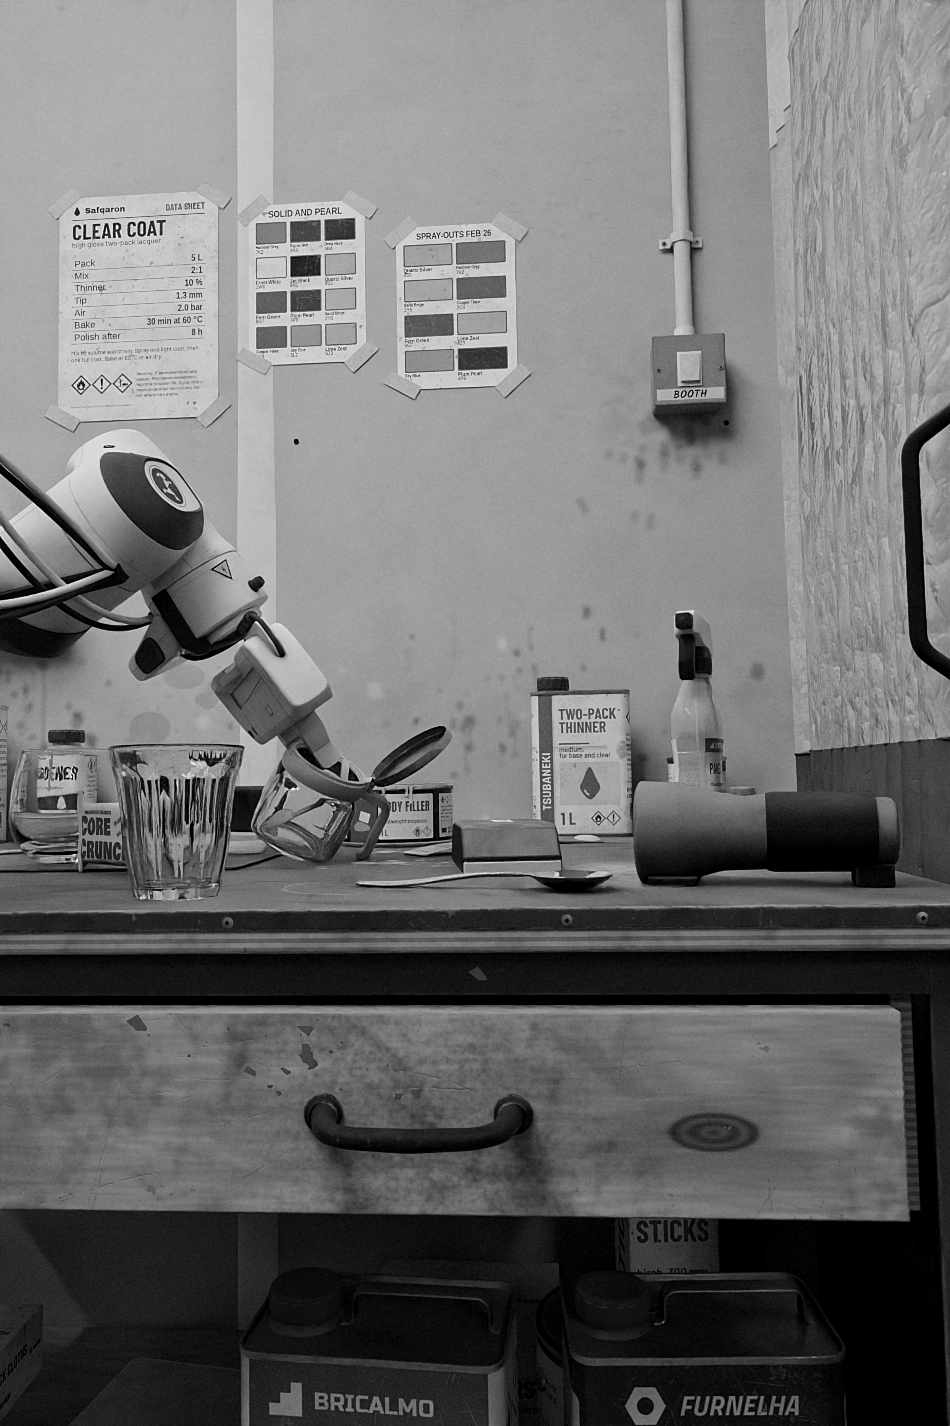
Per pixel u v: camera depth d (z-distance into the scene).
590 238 1.269
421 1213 0.529
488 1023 0.533
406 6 1.305
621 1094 0.526
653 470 1.245
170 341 1.298
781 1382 0.603
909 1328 0.774
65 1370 1.128
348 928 0.536
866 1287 0.876
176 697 1.269
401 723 1.247
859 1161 0.515
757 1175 0.518
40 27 1.339
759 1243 1.138
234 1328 1.216
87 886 0.677
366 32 1.306
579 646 1.238
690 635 1.021
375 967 0.555
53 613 0.744
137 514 0.721
